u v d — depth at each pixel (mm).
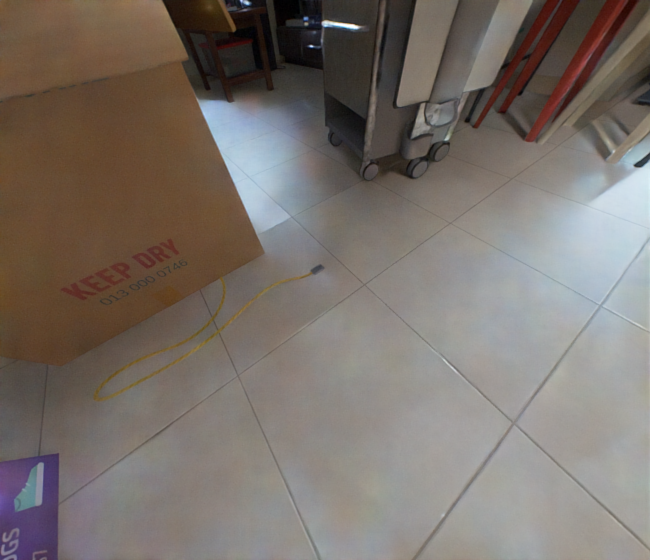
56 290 396
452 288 539
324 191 843
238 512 337
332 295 557
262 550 311
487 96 1292
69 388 473
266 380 448
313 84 1789
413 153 744
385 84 607
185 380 462
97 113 288
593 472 329
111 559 319
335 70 767
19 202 299
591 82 744
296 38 2047
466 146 956
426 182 820
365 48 577
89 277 415
